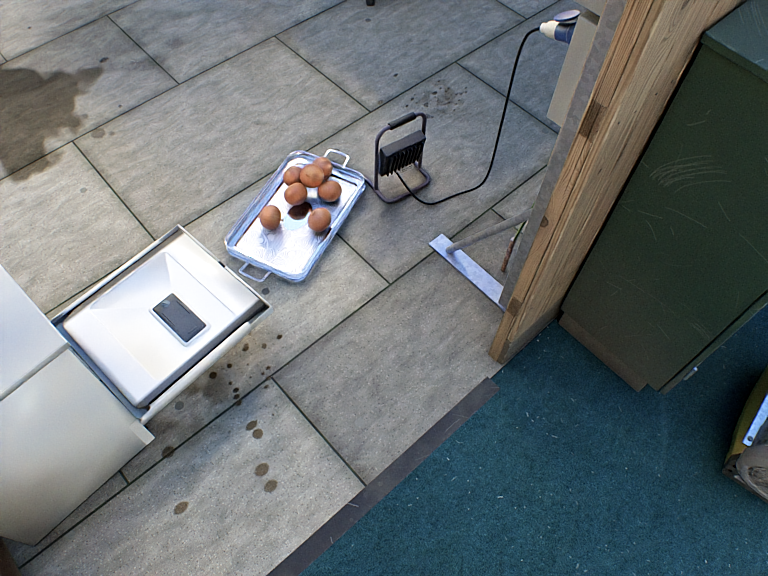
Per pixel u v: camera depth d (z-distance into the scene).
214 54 2.368
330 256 1.873
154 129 2.142
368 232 1.925
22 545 1.404
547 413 1.623
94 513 1.452
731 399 1.656
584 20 1.117
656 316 1.395
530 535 1.456
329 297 1.796
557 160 1.257
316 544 1.432
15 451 1.134
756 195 1.020
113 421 1.342
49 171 2.027
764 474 1.343
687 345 1.369
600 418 1.619
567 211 1.108
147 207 1.955
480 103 2.257
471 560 1.423
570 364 1.701
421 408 1.622
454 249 1.836
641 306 1.415
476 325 1.760
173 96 2.234
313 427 1.586
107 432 1.349
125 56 2.352
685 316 1.322
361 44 2.422
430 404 1.629
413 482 1.517
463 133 2.171
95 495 1.474
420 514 1.476
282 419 1.595
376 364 1.686
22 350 1.055
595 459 1.559
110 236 1.890
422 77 2.325
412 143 1.877
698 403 1.648
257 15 2.508
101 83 2.266
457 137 2.159
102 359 1.509
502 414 1.618
